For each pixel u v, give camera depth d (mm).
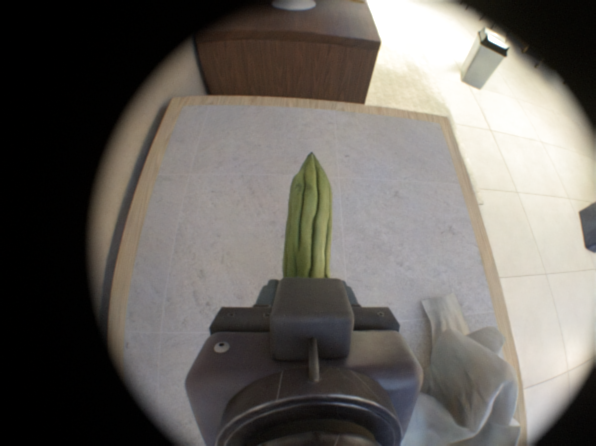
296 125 408
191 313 270
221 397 75
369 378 83
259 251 315
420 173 419
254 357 88
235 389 76
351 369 89
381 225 365
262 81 577
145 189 315
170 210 311
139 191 312
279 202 347
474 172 1537
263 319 114
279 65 543
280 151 381
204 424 78
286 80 584
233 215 326
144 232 293
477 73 1851
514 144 1767
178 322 264
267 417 65
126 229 289
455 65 2081
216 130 375
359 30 514
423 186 410
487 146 1676
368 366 91
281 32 467
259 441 65
